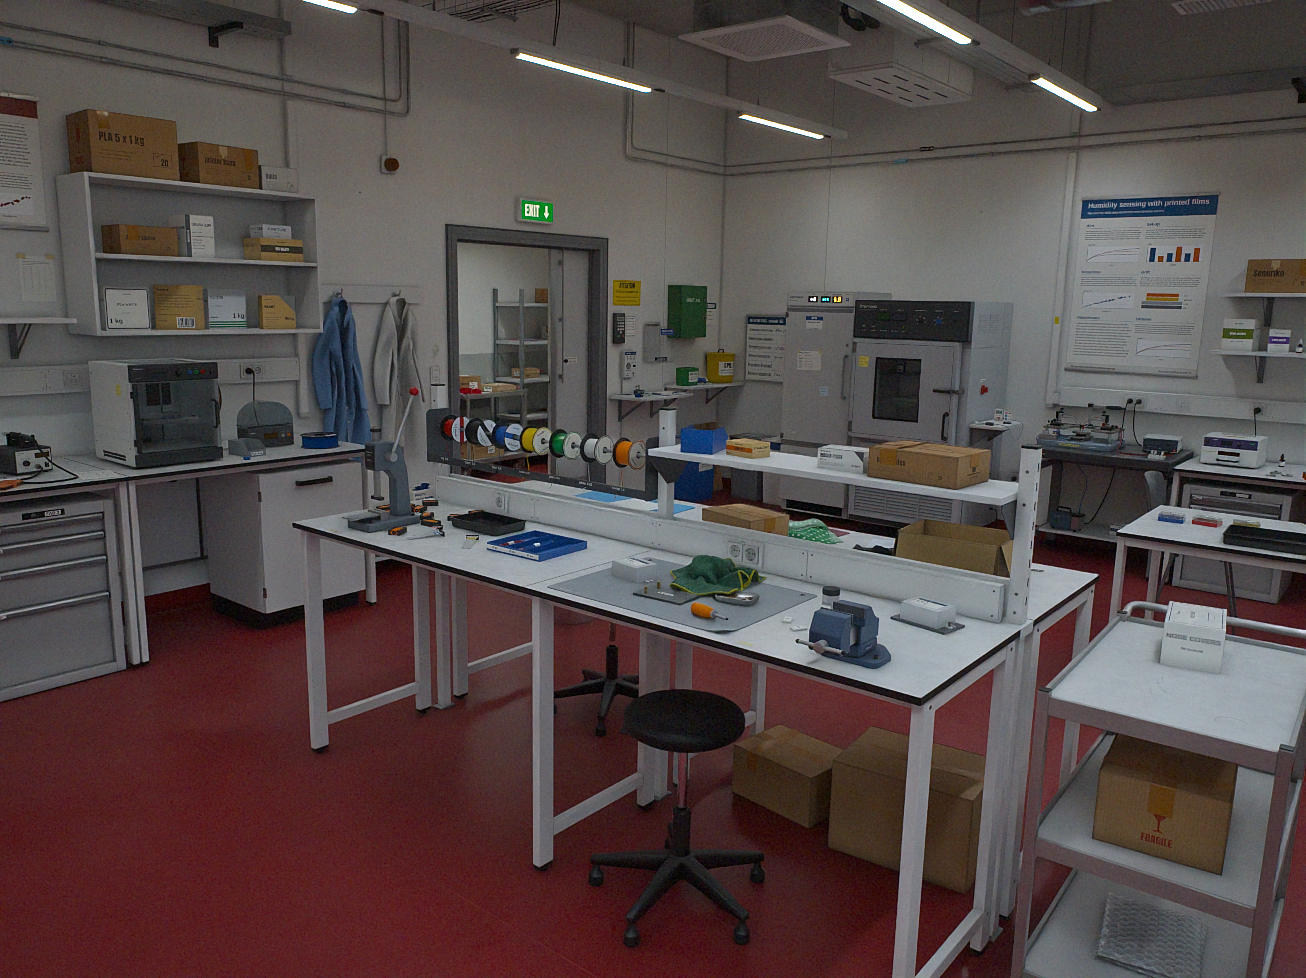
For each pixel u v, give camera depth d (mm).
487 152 6709
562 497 3632
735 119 8642
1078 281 7022
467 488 3860
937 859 2960
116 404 4594
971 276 7505
